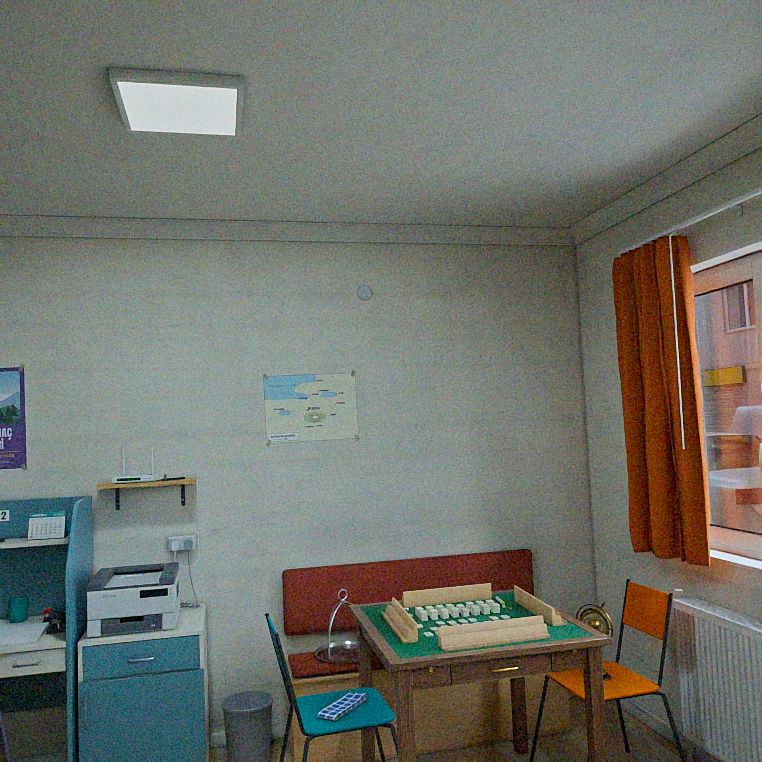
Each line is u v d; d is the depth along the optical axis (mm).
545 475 4071
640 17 1976
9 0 1781
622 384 3500
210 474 3662
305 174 3085
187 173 3014
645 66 2255
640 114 2614
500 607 3160
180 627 3163
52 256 3571
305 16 1904
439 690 3434
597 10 1933
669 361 3115
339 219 3772
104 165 2887
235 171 3014
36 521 3339
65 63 2090
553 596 4027
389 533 3846
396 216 3762
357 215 3715
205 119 2430
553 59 2187
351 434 3839
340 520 3793
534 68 2238
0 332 3492
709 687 2951
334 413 3826
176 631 3102
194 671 3072
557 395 4124
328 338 3851
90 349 3578
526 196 3517
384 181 3215
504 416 4042
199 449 3659
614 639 3908
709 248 3069
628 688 2935
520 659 2616
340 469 3813
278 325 3796
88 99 2319
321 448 3798
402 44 2064
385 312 3932
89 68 2124
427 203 3562
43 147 2684
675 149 2975
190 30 1947
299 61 2135
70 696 2930
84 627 3240
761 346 2923
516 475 4032
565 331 4165
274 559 3702
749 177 2828
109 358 3595
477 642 2630
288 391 3781
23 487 3463
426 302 3989
